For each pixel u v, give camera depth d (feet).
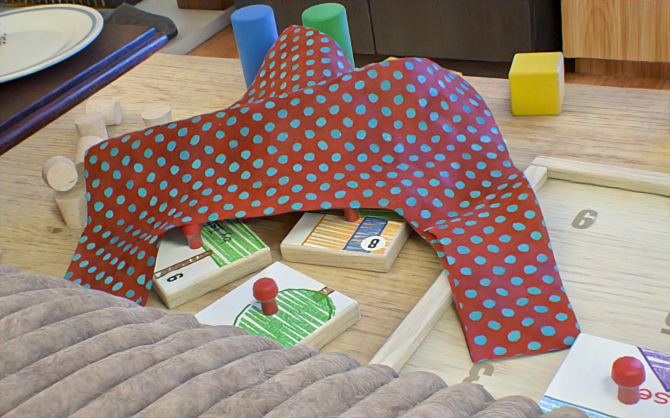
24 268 1.947
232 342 0.855
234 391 0.768
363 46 6.320
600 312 1.507
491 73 6.097
